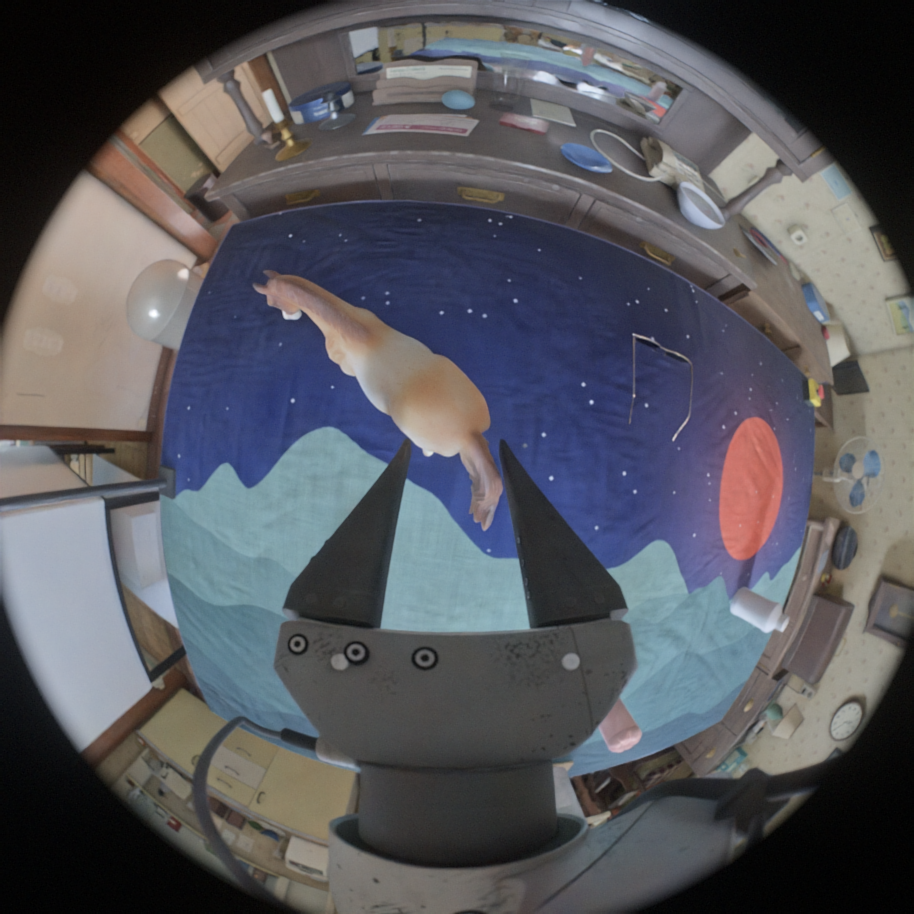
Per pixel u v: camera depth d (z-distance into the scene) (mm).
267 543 412
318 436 411
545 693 67
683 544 446
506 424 423
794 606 668
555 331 422
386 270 406
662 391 434
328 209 393
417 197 486
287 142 274
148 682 499
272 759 964
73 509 318
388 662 75
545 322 421
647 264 425
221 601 410
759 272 421
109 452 1064
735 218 413
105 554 468
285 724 425
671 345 432
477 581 429
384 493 152
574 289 421
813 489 907
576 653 77
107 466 913
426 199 493
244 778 670
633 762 1099
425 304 411
